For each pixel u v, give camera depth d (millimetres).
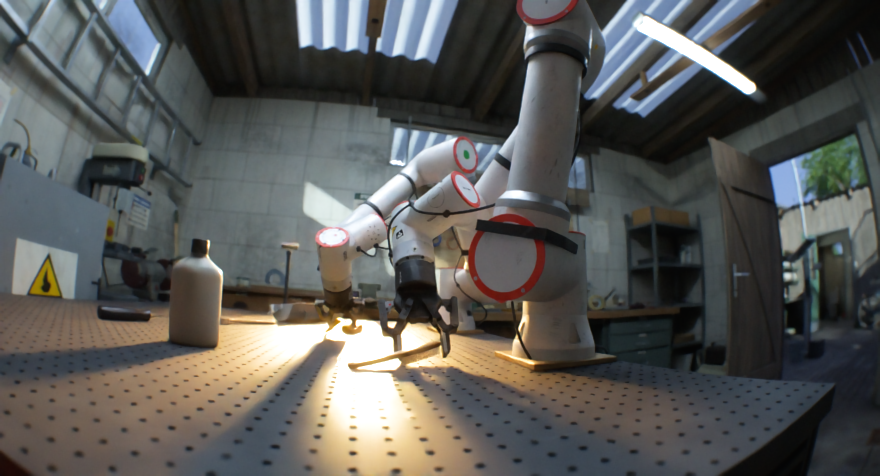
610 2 1931
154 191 1857
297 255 2565
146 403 193
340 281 842
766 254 2064
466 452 207
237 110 2633
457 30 2321
